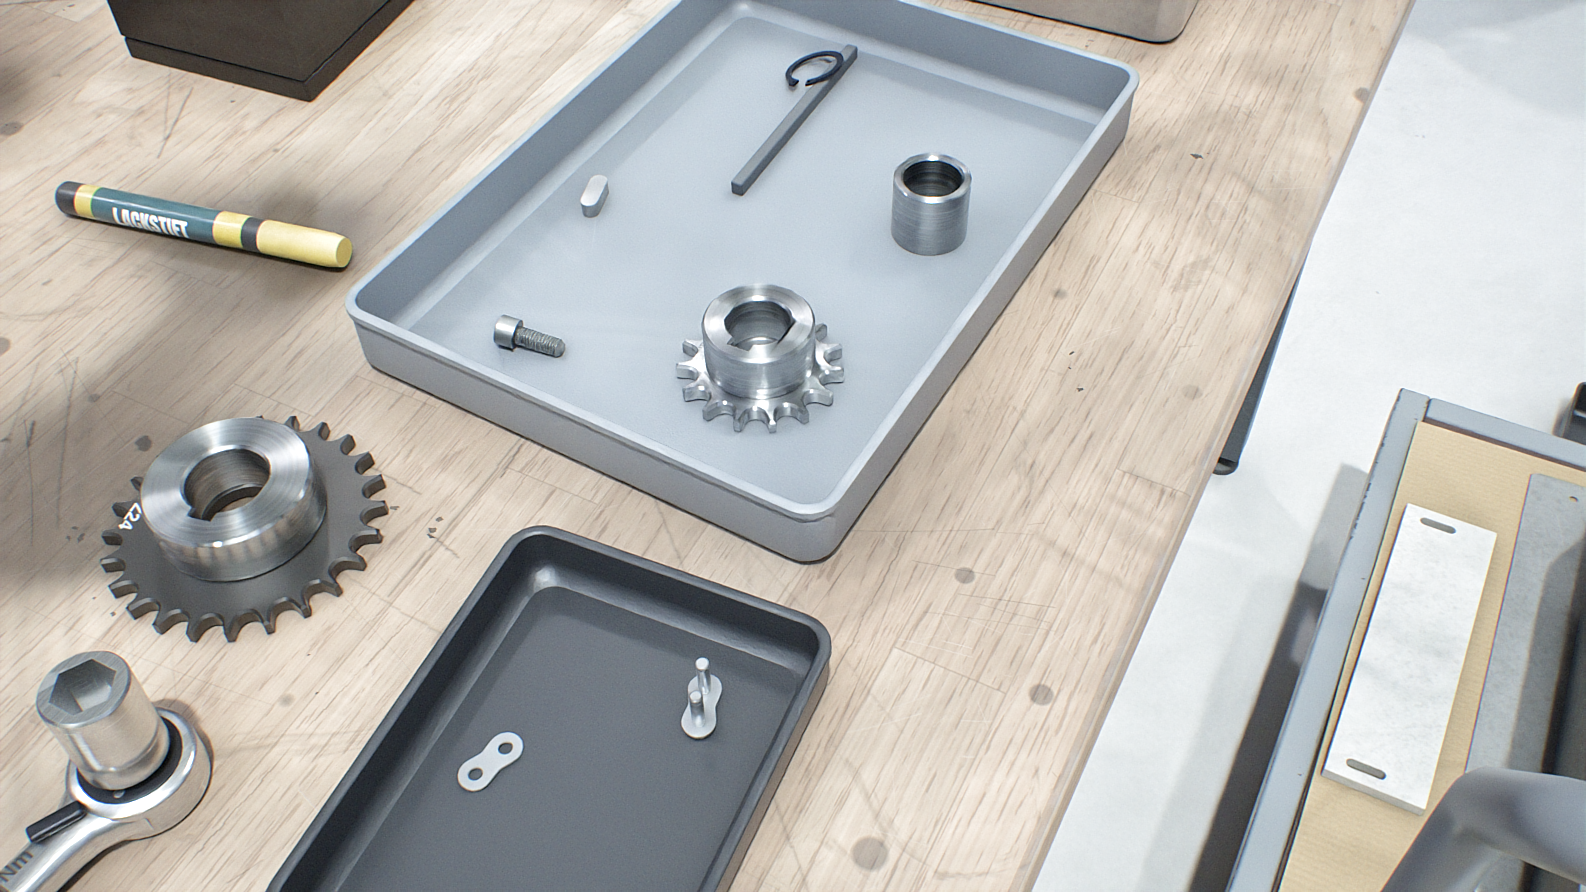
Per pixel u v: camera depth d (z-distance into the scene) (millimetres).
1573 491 1404
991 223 656
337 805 455
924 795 479
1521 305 1901
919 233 634
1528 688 1265
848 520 539
